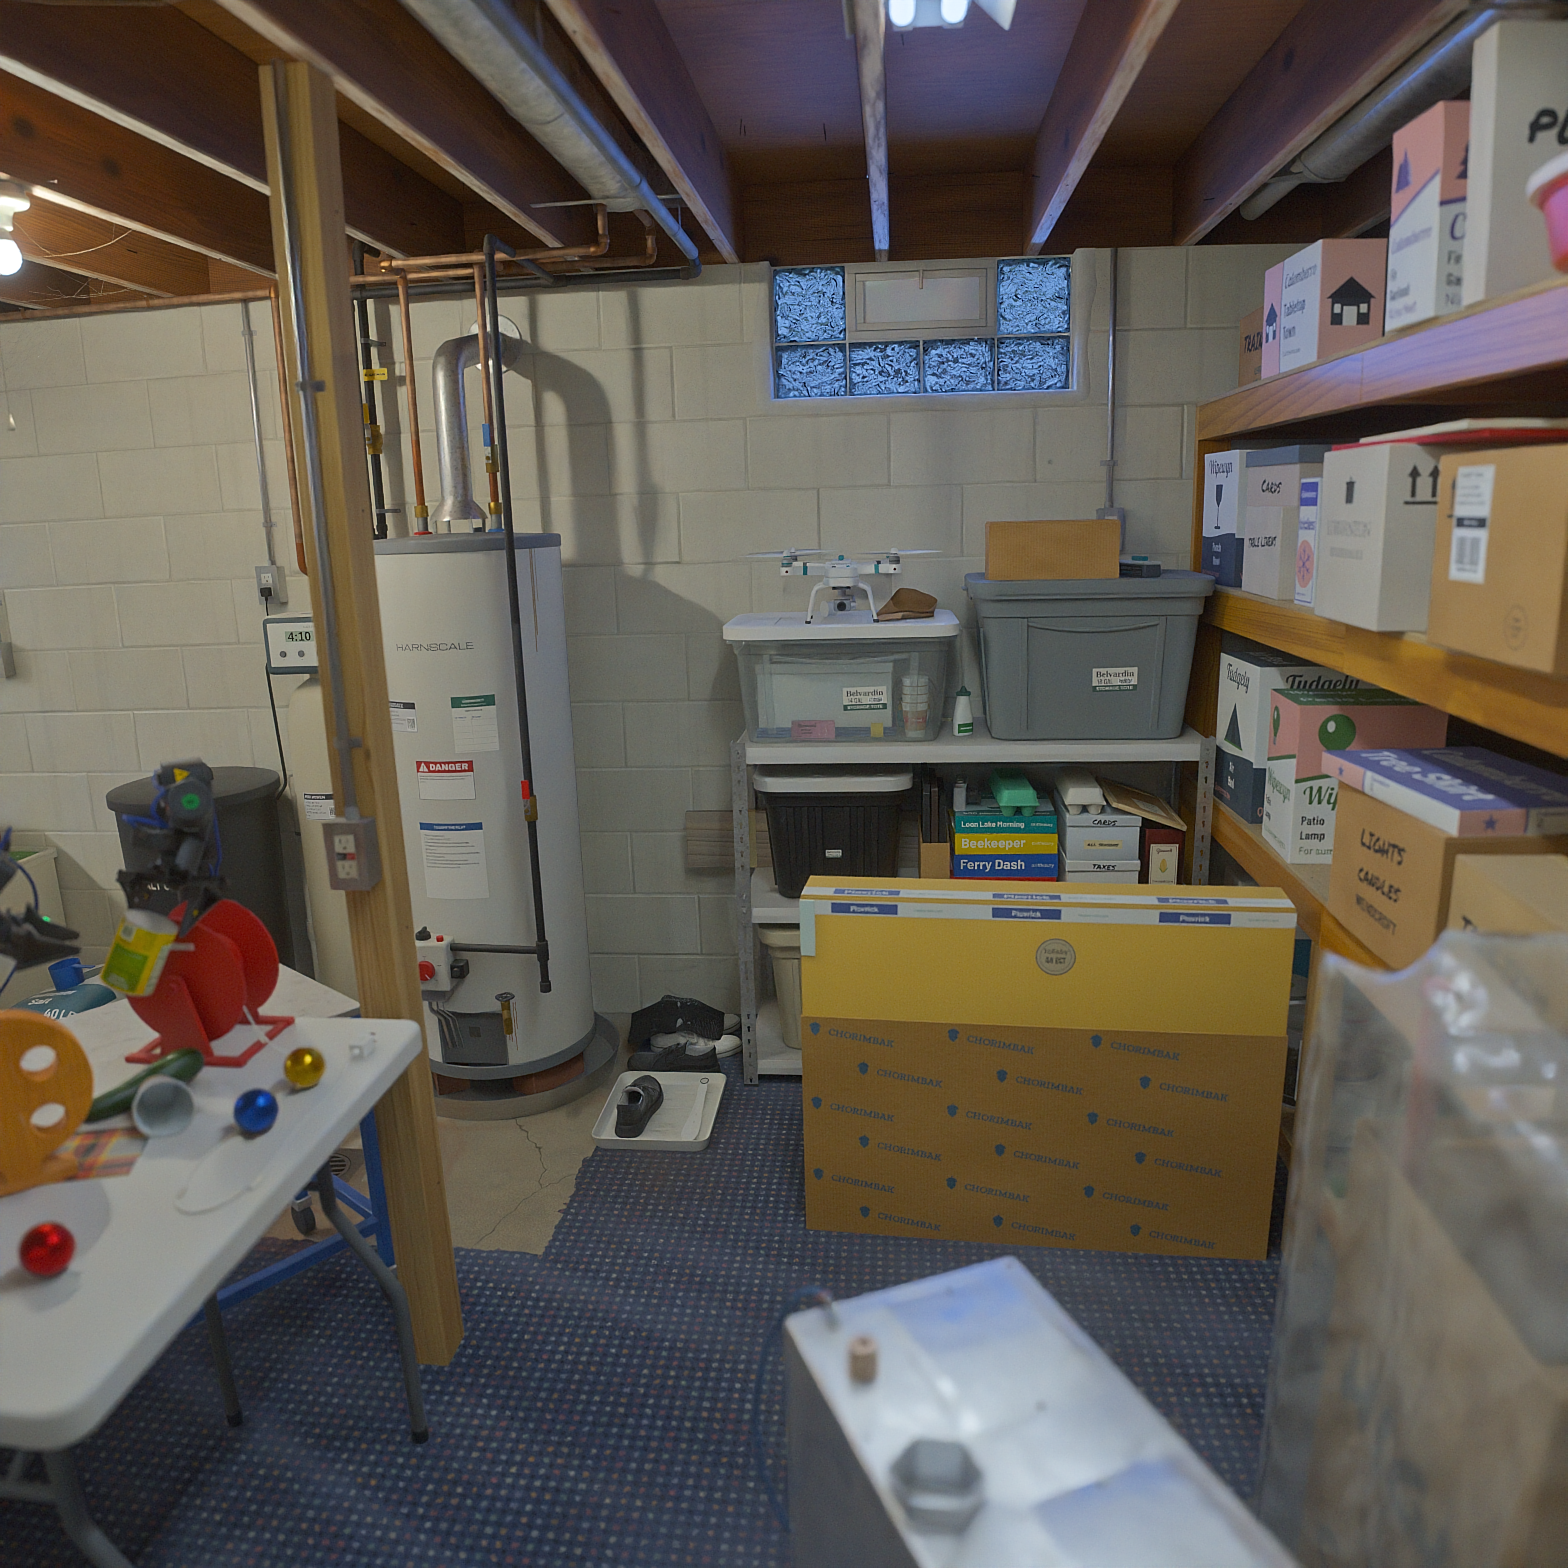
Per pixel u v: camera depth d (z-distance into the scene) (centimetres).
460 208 323.4
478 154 225.4
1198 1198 234.3
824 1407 93.9
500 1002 300.2
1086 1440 86.7
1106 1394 91.4
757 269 311.4
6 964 348.9
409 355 287.5
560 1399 203.4
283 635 317.0
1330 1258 234.3
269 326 327.1
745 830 300.0
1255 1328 215.0
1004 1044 233.9
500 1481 185.2
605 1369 210.8
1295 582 232.1
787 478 323.8
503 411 260.2
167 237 255.0
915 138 281.0
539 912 287.7
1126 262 302.1
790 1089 314.8
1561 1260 116.6
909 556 325.9
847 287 316.5
